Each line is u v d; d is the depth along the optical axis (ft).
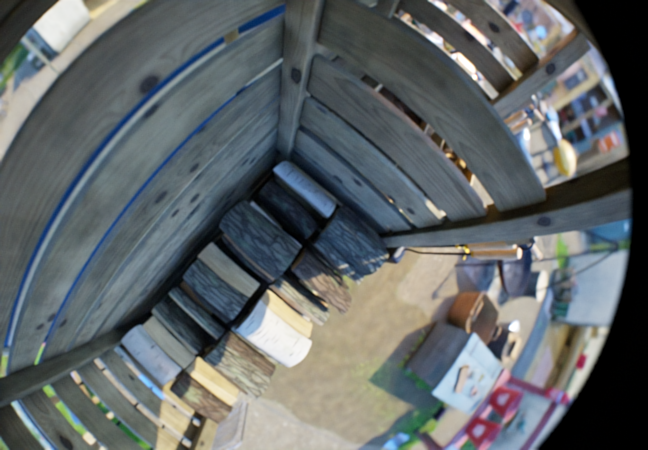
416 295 4.030
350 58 0.874
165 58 0.584
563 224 0.305
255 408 3.498
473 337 2.426
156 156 0.926
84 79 0.395
